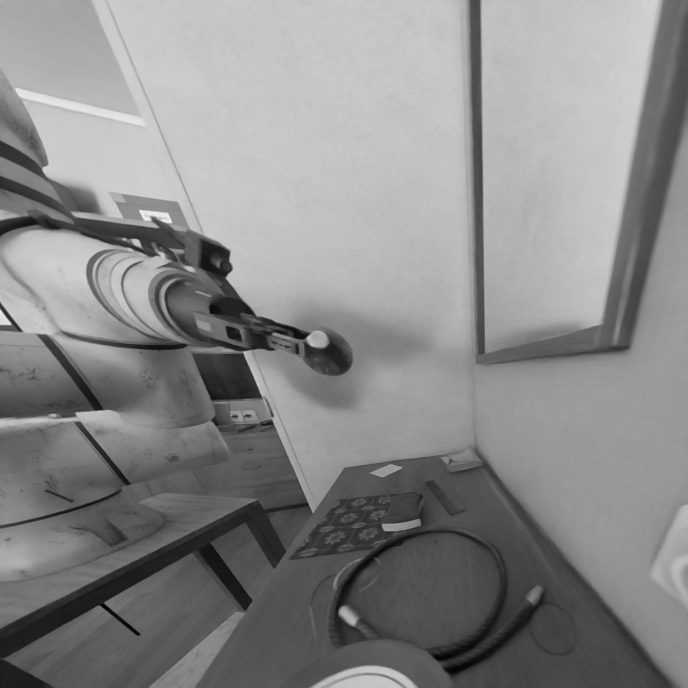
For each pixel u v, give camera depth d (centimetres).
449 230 55.4
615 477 23.8
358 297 54.7
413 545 36.5
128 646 95.0
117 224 114.5
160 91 36.4
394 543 36.8
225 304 28.4
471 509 45.8
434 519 42.8
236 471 161.7
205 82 37.4
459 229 56.0
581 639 23.4
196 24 35.3
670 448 18.1
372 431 68.1
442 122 47.9
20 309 38.3
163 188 129.1
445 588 29.1
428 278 57.8
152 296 25.5
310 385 58.5
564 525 34.2
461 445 80.1
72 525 42.9
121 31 33.6
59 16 84.5
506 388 47.8
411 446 74.1
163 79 36.1
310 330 54.2
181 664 69.3
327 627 24.0
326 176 45.6
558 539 36.4
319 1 37.9
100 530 45.8
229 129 39.9
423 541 37.3
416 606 27.0
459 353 67.6
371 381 62.8
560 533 35.6
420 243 54.6
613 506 24.6
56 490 41.2
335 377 59.6
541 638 23.5
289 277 49.5
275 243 46.9
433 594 28.4
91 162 118.9
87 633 100.0
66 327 26.7
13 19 85.0
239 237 45.0
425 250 55.4
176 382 33.9
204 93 37.7
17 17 84.6
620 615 25.9
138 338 29.4
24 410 25.8
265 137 41.4
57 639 97.9
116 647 94.7
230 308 29.0
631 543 23.0
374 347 59.8
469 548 35.7
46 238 23.6
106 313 26.2
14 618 33.9
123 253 25.5
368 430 67.6
